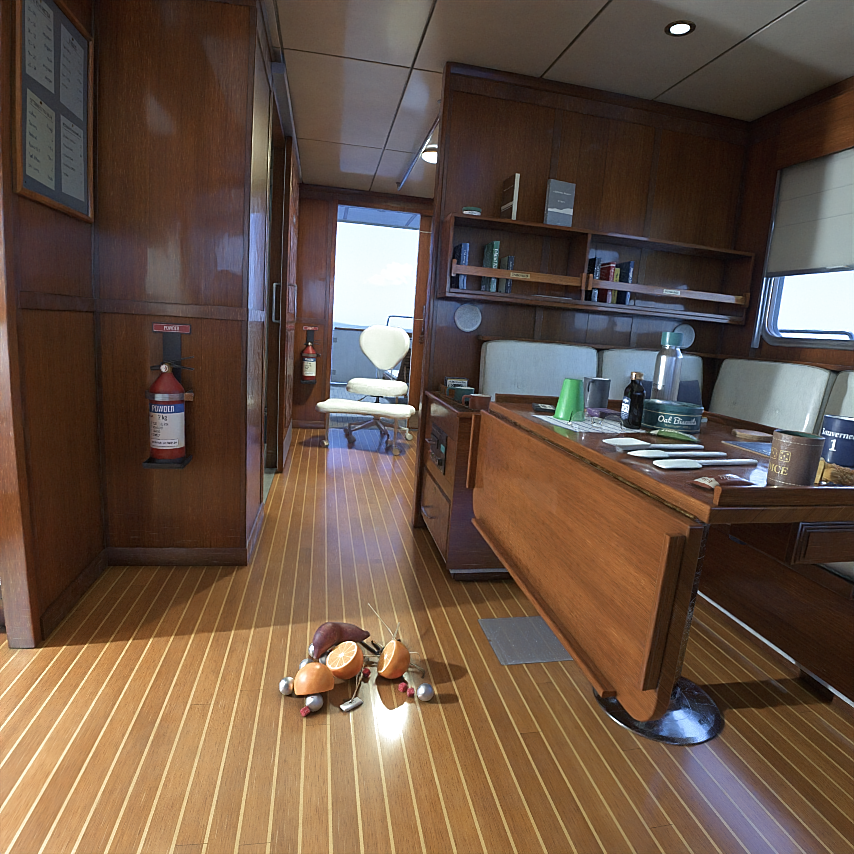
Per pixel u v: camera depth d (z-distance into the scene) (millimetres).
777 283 2337
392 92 2492
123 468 1861
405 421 5417
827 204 2034
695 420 1304
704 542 1267
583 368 2404
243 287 1818
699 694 1412
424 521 2541
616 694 855
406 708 1308
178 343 1812
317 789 1050
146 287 1762
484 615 1781
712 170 2474
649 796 1083
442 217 2277
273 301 3132
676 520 730
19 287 1282
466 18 1836
